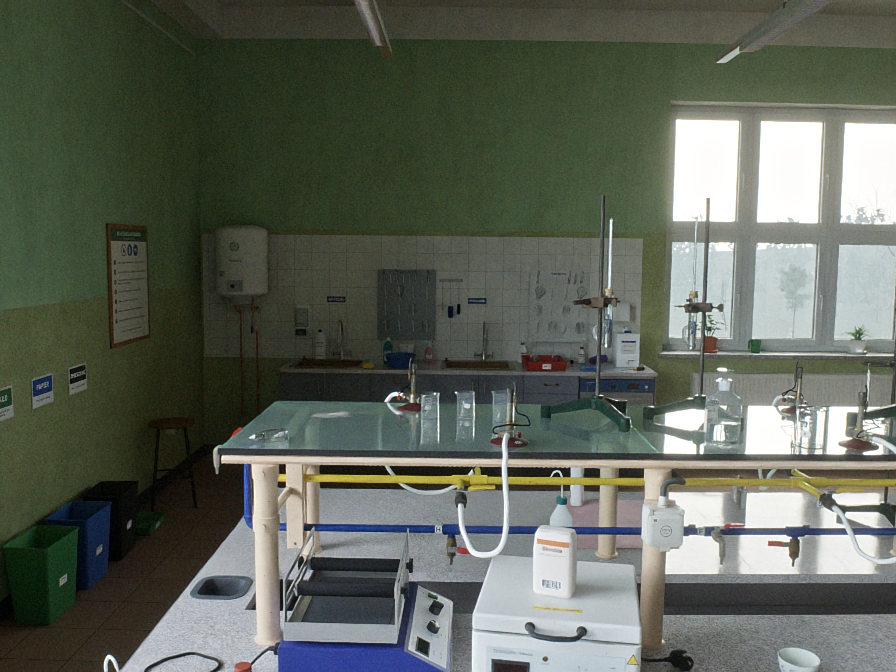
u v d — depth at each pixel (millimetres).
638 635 1489
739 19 6578
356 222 6760
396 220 6757
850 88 6630
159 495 5798
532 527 2163
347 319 6840
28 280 4029
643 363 6871
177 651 1832
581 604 1586
